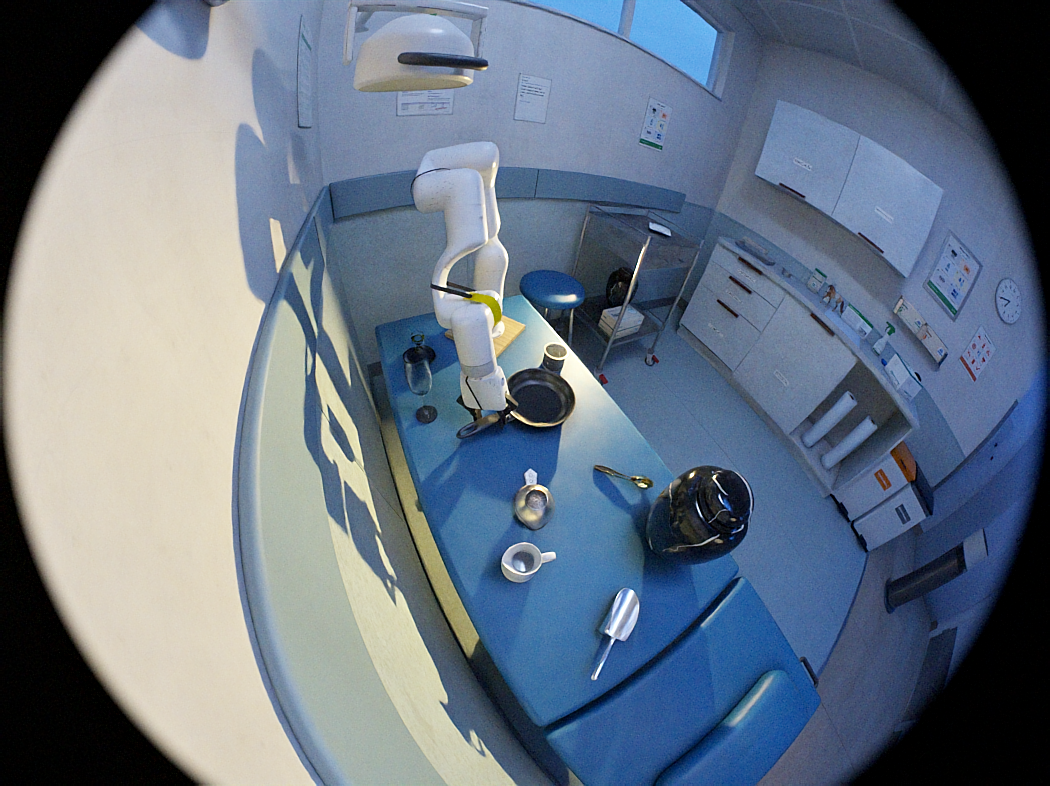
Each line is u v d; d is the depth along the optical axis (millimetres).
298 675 75
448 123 861
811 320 1208
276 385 234
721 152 1486
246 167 194
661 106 1094
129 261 51
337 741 53
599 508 635
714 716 255
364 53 135
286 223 375
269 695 53
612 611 441
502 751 290
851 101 499
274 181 299
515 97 874
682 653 389
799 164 990
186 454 95
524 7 549
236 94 116
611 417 828
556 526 597
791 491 1310
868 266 964
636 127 1167
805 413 1348
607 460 728
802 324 1270
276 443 201
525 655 397
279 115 265
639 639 422
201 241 129
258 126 198
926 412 680
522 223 1361
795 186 1087
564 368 942
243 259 214
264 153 240
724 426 1635
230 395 167
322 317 611
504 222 1313
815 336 1205
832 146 731
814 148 845
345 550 310
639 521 618
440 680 342
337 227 948
